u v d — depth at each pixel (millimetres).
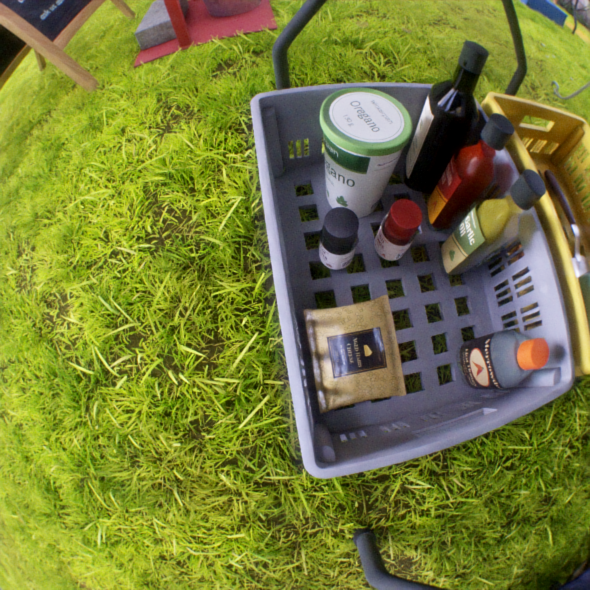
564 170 449
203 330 422
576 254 419
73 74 509
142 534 353
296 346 260
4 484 348
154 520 359
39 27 317
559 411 364
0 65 403
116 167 506
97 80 603
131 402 412
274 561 329
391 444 264
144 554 336
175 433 404
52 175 545
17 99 707
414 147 395
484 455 357
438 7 673
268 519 367
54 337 436
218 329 438
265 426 403
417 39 594
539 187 213
